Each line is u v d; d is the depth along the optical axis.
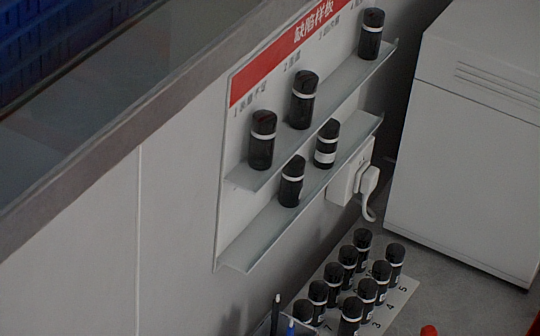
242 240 1.359
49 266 0.970
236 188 1.299
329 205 1.697
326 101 1.390
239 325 1.529
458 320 1.587
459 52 1.484
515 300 1.630
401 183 1.661
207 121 1.160
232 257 1.333
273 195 1.428
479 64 1.477
